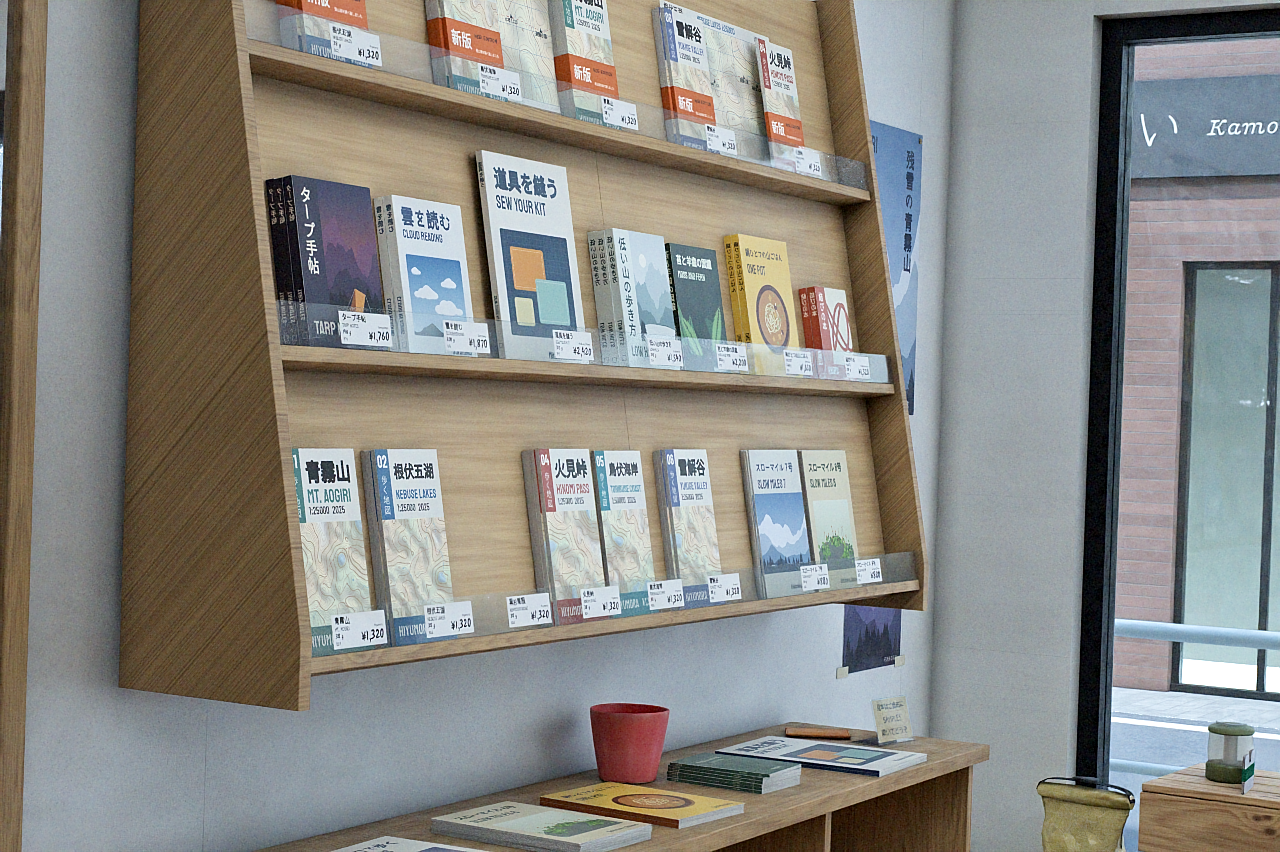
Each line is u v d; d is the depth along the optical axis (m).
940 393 4.002
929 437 3.964
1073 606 3.874
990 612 3.949
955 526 3.987
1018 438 3.925
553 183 2.650
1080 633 3.912
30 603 2.089
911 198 3.853
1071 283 3.875
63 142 2.106
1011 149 3.937
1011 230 3.936
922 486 3.944
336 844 2.405
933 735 4.005
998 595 3.942
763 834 2.918
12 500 2.033
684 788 2.834
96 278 2.150
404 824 2.531
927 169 3.915
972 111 3.978
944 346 4.002
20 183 2.029
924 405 3.940
